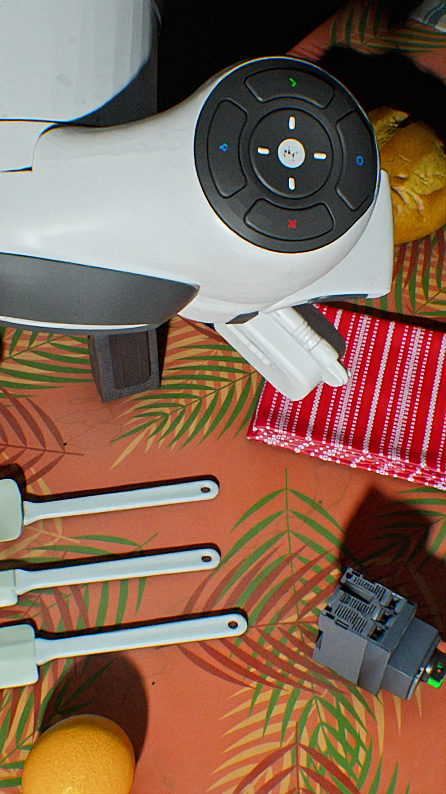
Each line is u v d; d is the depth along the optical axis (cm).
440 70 132.2
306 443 101.8
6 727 88.7
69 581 94.7
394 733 88.5
